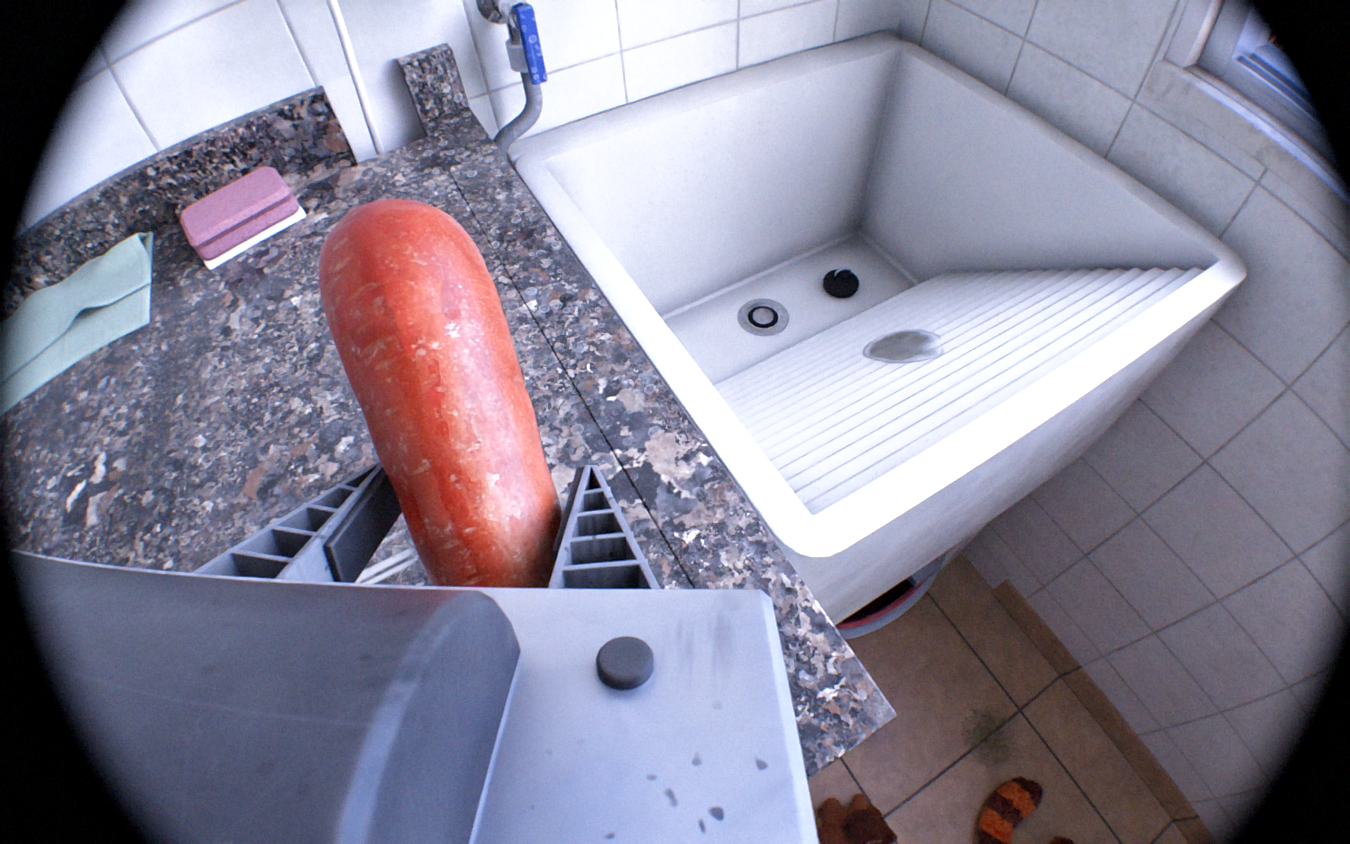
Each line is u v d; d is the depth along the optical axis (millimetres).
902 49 741
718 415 429
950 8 699
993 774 992
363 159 572
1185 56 495
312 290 432
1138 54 532
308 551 110
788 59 726
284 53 464
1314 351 496
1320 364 494
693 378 449
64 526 324
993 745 1018
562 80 617
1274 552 611
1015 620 1140
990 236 756
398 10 489
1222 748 770
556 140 636
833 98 753
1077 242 648
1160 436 704
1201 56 502
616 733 56
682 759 54
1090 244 634
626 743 55
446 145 533
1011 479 548
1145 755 934
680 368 455
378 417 124
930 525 485
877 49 741
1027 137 645
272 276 443
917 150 800
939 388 508
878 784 995
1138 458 748
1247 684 699
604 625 68
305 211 489
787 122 745
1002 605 1160
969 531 679
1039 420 418
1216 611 716
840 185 884
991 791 976
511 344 144
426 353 122
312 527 126
